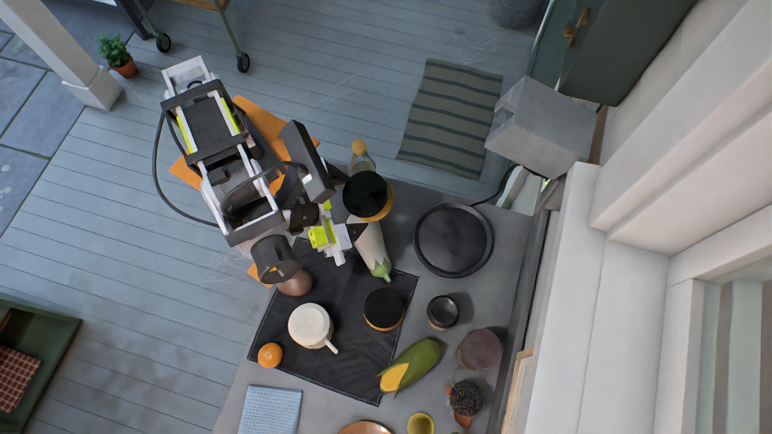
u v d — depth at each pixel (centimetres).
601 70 67.0
